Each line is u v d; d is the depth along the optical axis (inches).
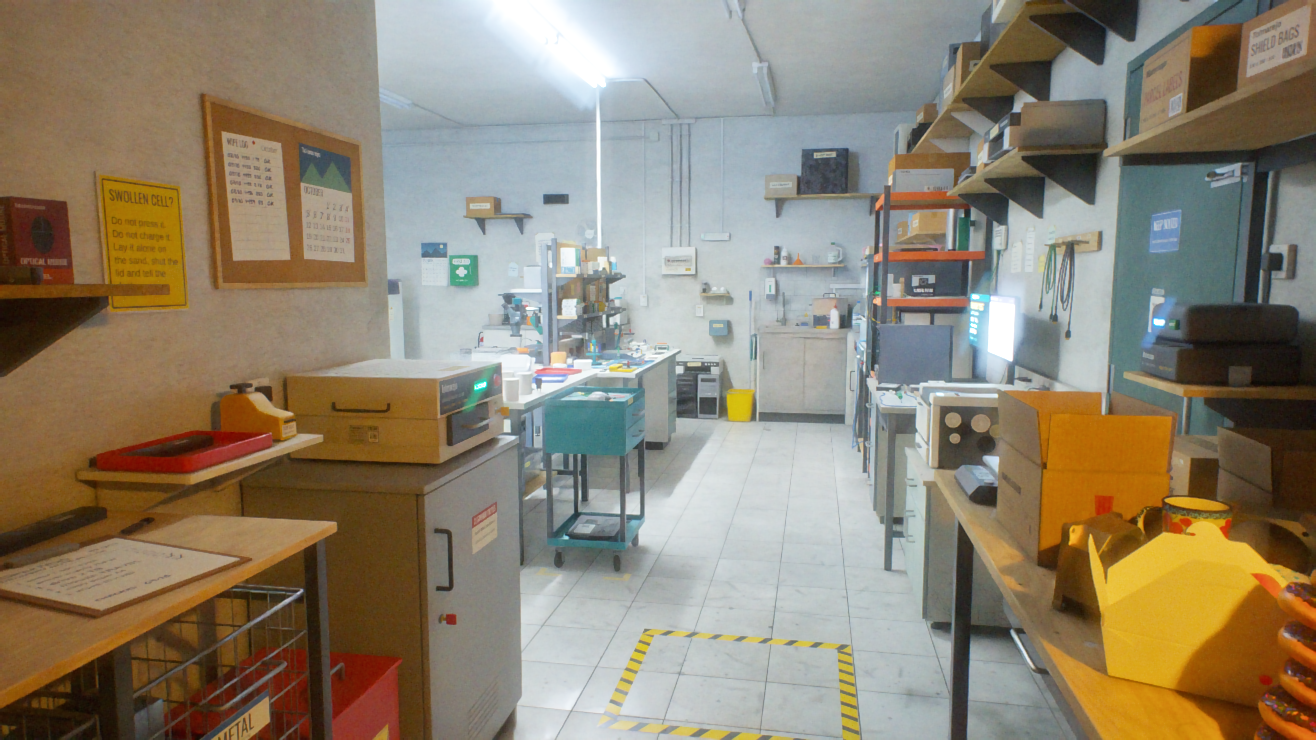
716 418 316.08
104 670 39.77
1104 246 115.81
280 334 82.63
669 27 205.05
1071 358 129.42
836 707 103.77
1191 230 89.21
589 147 330.82
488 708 89.33
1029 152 118.16
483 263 344.50
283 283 82.28
